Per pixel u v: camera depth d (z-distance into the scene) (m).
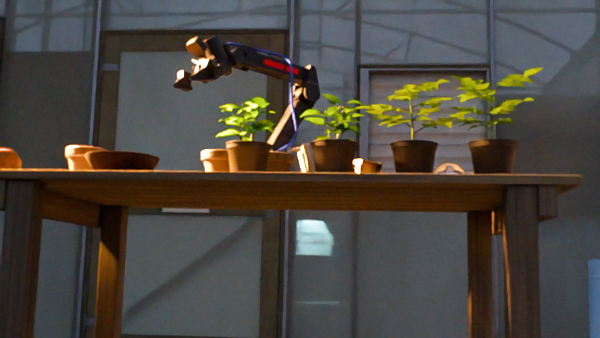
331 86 4.636
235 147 1.818
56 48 4.836
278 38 4.723
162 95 4.737
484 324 2.131
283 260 4.499
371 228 4.477
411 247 4.438
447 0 4.657
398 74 4.661
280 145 2.257
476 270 2.157
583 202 4.392
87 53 4.812
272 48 4.716
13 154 1.826
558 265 4.348
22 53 4.852
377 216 4.485
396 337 4.364
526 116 4.500
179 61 4.763
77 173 1.665
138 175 1.652
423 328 4.358
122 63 4.794
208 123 4.681
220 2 4.787
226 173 1.635
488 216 2.178
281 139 2.261
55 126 4.753
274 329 4.441
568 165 4.433
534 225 1.567
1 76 4.839
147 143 4.696
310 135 4.599
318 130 4.599
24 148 4.748
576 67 4.520
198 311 4.502
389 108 1.829
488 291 2.145
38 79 4.813
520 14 4.602
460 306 4.359
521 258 1.559
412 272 4.415
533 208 1.573
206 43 2.178
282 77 2.318
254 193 1.863
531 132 4.482
